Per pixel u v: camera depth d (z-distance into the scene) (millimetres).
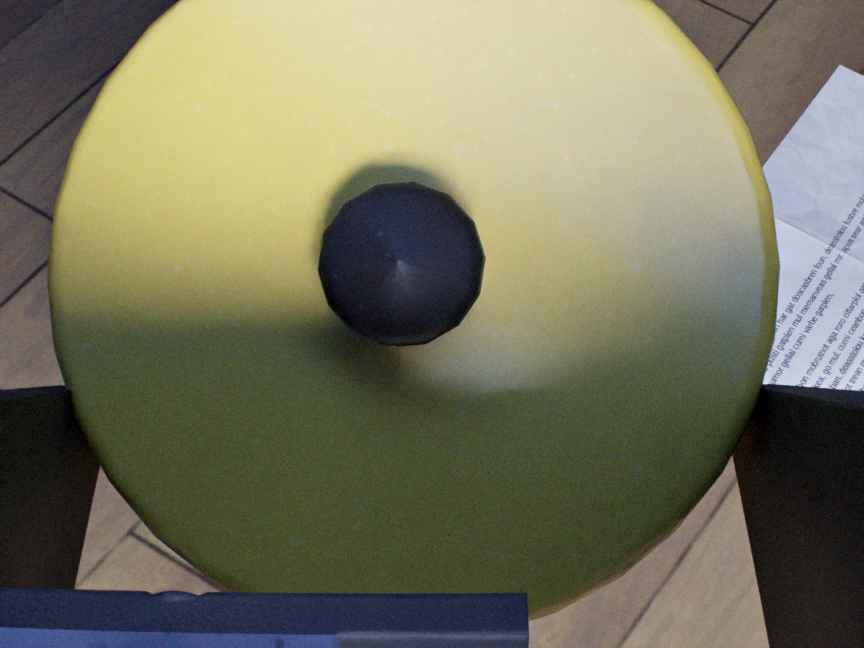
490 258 206
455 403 206
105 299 208
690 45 208
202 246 208
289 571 207
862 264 640
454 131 206
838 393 192
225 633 117
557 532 206
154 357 208
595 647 528
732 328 206
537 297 206
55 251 209
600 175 206
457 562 206
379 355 206
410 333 192
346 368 206
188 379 207
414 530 206
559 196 206
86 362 208
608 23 207
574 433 206
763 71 709
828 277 634
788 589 192
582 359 206
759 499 210
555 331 206
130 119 209
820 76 710
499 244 206
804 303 625
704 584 545
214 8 209
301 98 207
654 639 531
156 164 208
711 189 206
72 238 209
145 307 208
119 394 208
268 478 207
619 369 206
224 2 209
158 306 208
